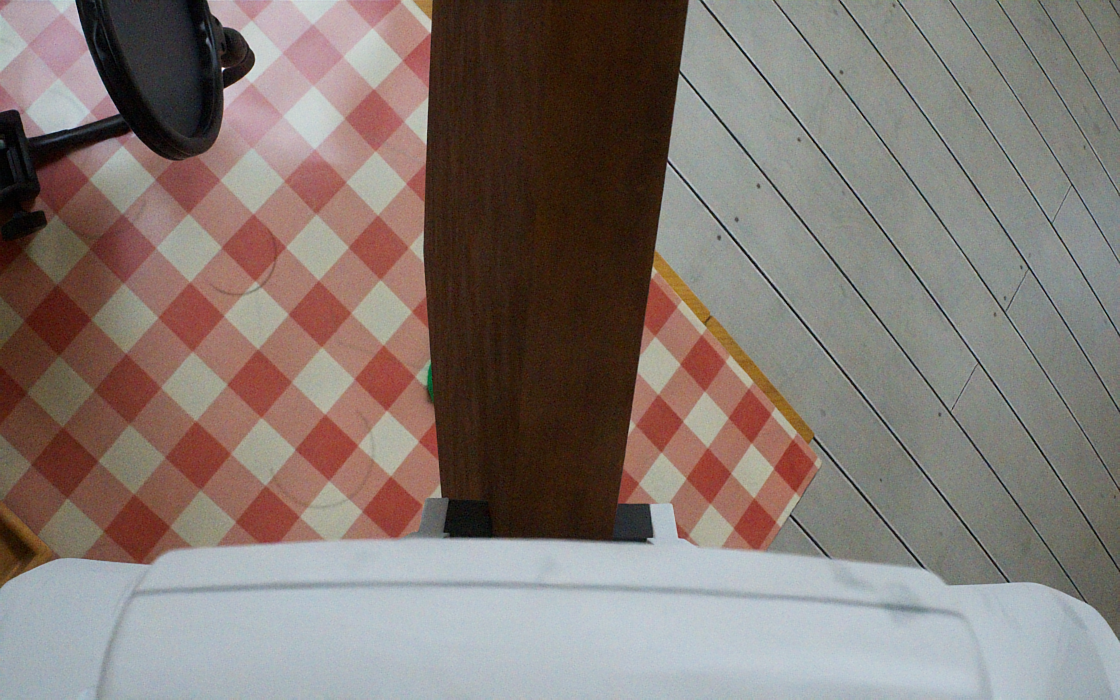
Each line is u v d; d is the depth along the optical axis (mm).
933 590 84
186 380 832
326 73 896
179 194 835
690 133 1999
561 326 193
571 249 185
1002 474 2357
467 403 305
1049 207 2486
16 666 174
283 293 872
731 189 2035
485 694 74
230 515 842
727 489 1063
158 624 78
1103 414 2554
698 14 2023
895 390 2207
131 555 803
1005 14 2463
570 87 170
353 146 905
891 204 2229
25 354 773
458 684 74
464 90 314
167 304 827
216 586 81
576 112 172
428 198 515
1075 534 2484
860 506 2148
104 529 795
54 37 790
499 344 227
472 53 290
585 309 192
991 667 184
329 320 889
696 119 2007
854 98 2198
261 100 869
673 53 169
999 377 2364
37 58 783
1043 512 2425
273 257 869
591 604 78
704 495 1050
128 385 810
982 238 2360
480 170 266
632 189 180
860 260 2178
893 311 2215
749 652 76
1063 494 2464
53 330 784
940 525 2255
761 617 78
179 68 610
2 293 767
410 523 912
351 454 892
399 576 81
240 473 848
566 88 170
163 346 824
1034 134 2476
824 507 2104
